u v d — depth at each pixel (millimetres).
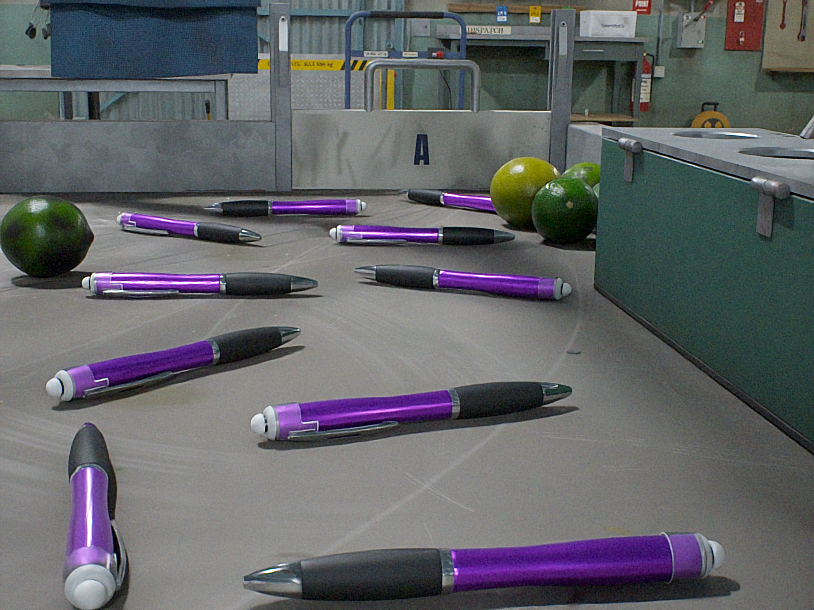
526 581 315
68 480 394
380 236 839
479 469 410
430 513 372
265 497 382
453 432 448
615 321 628
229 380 510
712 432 453
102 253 796
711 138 664
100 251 804
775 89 8960
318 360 544
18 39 8102
